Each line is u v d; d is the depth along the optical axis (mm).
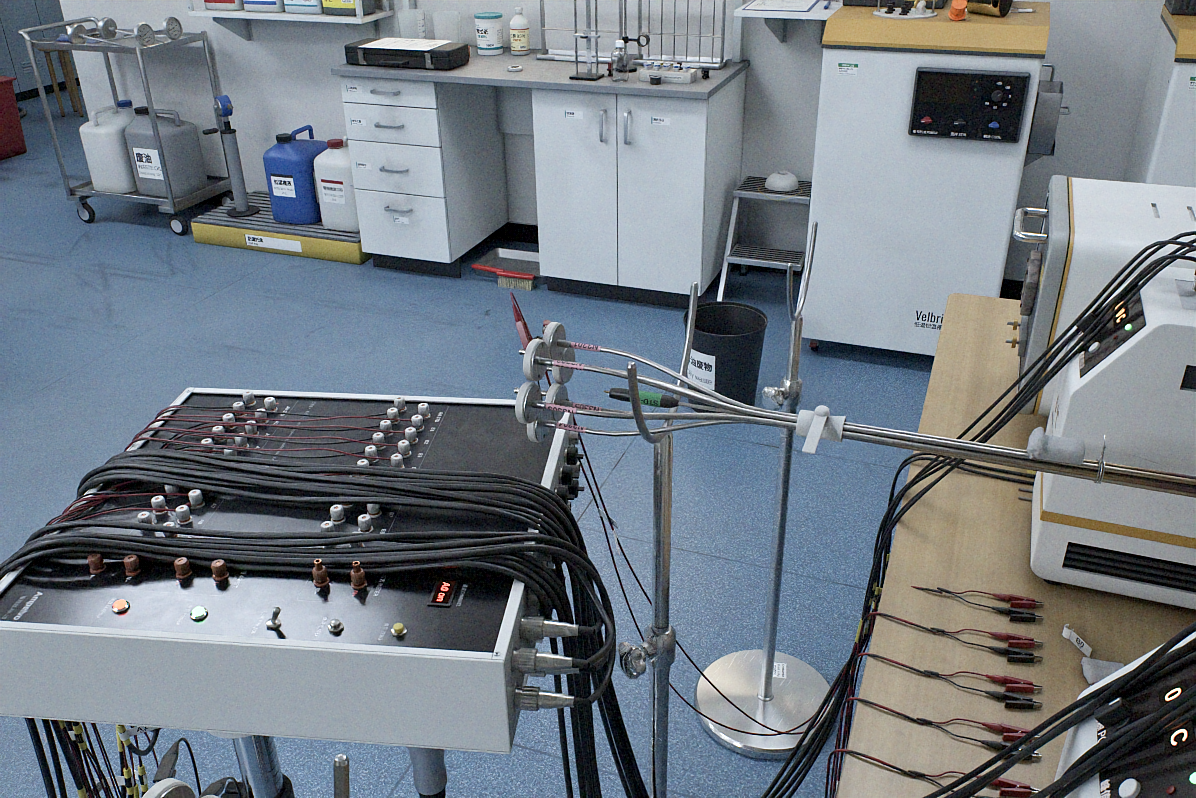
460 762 2053
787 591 2497
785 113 4010
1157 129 2952
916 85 3051
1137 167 3232
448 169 4085
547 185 3896
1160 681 691
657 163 3695
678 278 3871
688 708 2168
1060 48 3565
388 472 1107
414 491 1072
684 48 4040
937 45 2999
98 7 4985
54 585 983
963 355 1857
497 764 2047
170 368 3627
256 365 3635
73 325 3969
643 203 3785
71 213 5189
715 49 3997
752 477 2942
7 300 4202
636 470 2986
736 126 3973
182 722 954
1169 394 1122
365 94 4008
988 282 3257
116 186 4929
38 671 943
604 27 4119
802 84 3937
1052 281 1398
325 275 4379
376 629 920
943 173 3158
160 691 938
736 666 2236
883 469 2966
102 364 3665
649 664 1248
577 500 2857
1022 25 2948
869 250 3351
